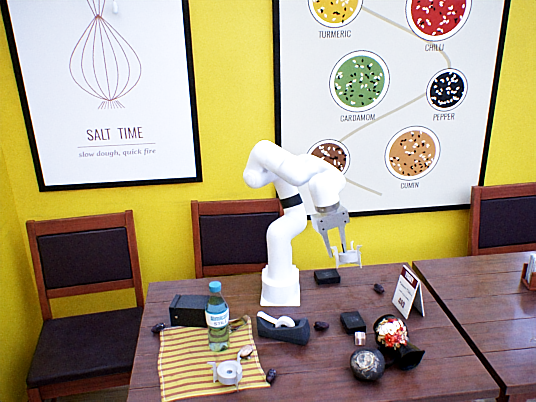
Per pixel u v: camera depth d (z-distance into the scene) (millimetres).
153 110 2138
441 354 1476
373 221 2485
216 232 2284
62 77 2046
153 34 2024
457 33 2163
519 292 1760
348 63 2157
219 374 1355
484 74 2245
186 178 2265
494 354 1471
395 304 1702
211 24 2055
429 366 1431
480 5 2129
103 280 2210
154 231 2371
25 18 1950
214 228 2279
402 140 2319
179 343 1546
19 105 2088
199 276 2331
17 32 1965
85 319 2176
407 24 2124
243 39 2091
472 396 1348
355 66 2166
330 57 2139
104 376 1927
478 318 1630
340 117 2244
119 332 2089
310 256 2519
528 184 2376
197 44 2078
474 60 2216
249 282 1857
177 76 2097
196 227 2275
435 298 1780
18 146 2151
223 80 2145
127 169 2221
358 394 1340
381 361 1366
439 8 2114
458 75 2233
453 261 1965
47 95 2066
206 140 2235
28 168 2191
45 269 2145
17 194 2229
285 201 1734
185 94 2128
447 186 2435
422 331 1575
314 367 1438
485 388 1350
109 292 2465
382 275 1882
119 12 1980
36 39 1982
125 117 2135
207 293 1797
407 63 2187
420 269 1915
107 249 2180
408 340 1435
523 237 2440
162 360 1476
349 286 1822
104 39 2011
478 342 1522
